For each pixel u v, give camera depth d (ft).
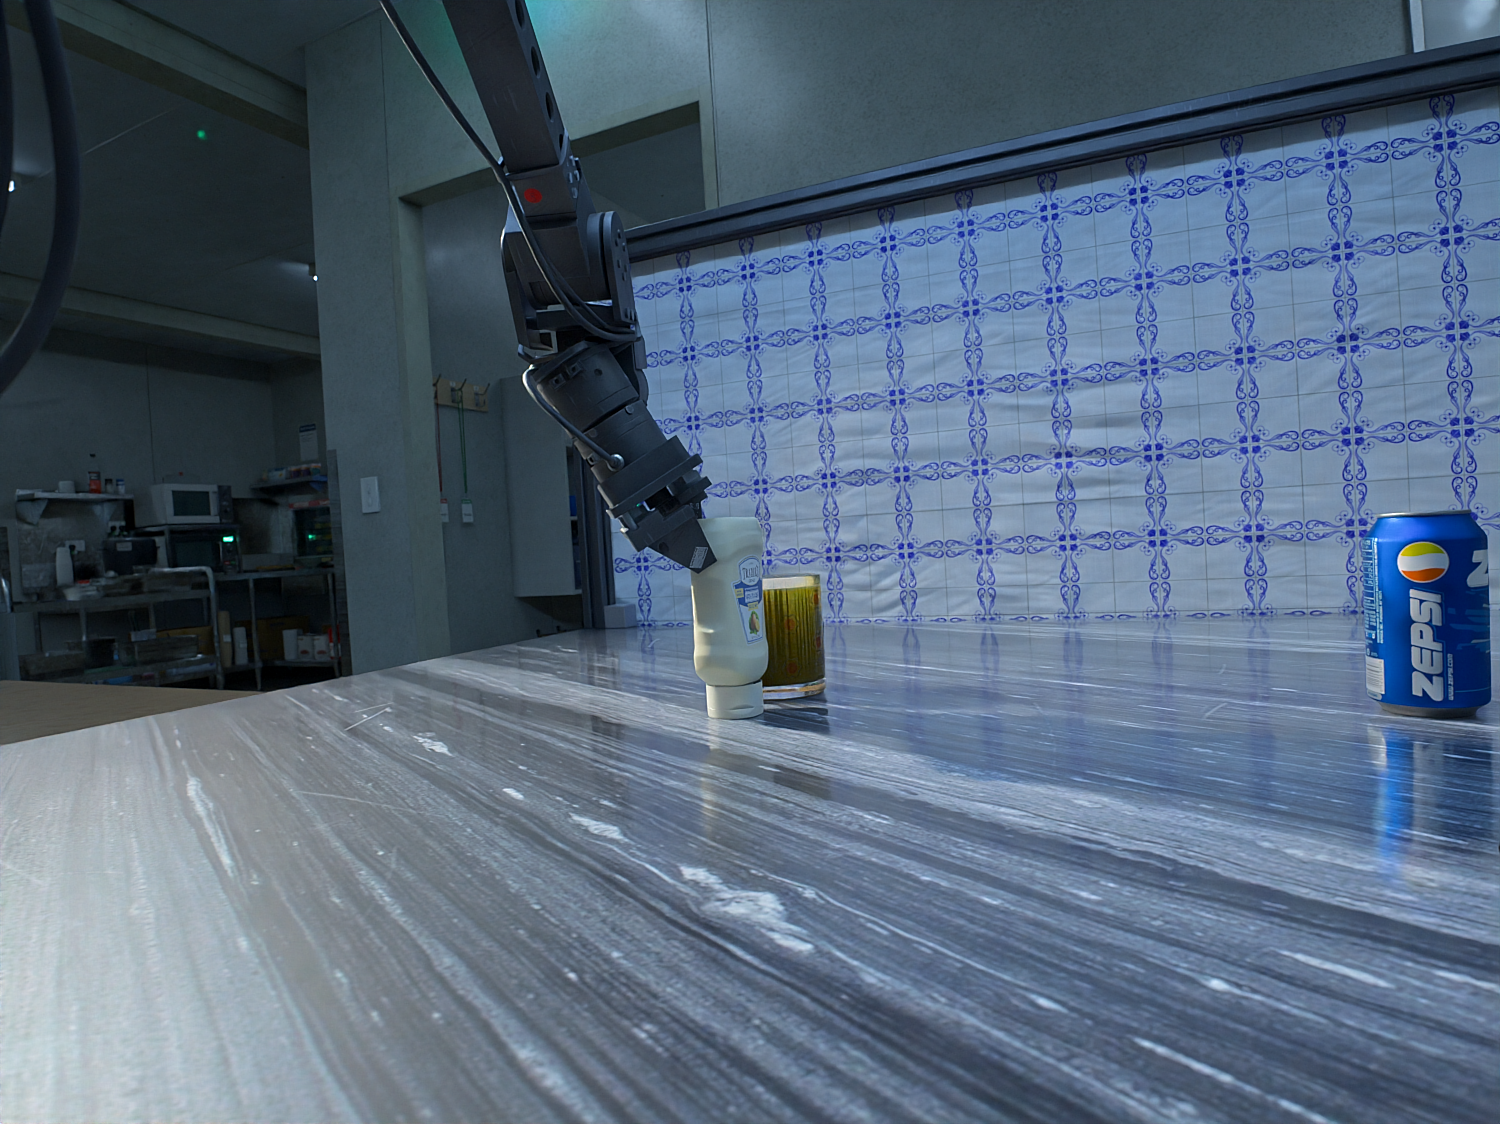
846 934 0.892
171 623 21.154
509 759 1.752
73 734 2.289
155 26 8.617
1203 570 3.465
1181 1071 0.627
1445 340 3.080
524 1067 0.688
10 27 8.473
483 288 11.399
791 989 0.788
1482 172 3.000
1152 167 3.460
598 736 1.922
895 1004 0.751
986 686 2.238
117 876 1.173
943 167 3.706
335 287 9.284
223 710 2.565
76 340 19.364
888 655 2.916
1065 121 6.044
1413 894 0.881
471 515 10.797
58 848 1.307
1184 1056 0.645
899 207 3.904
